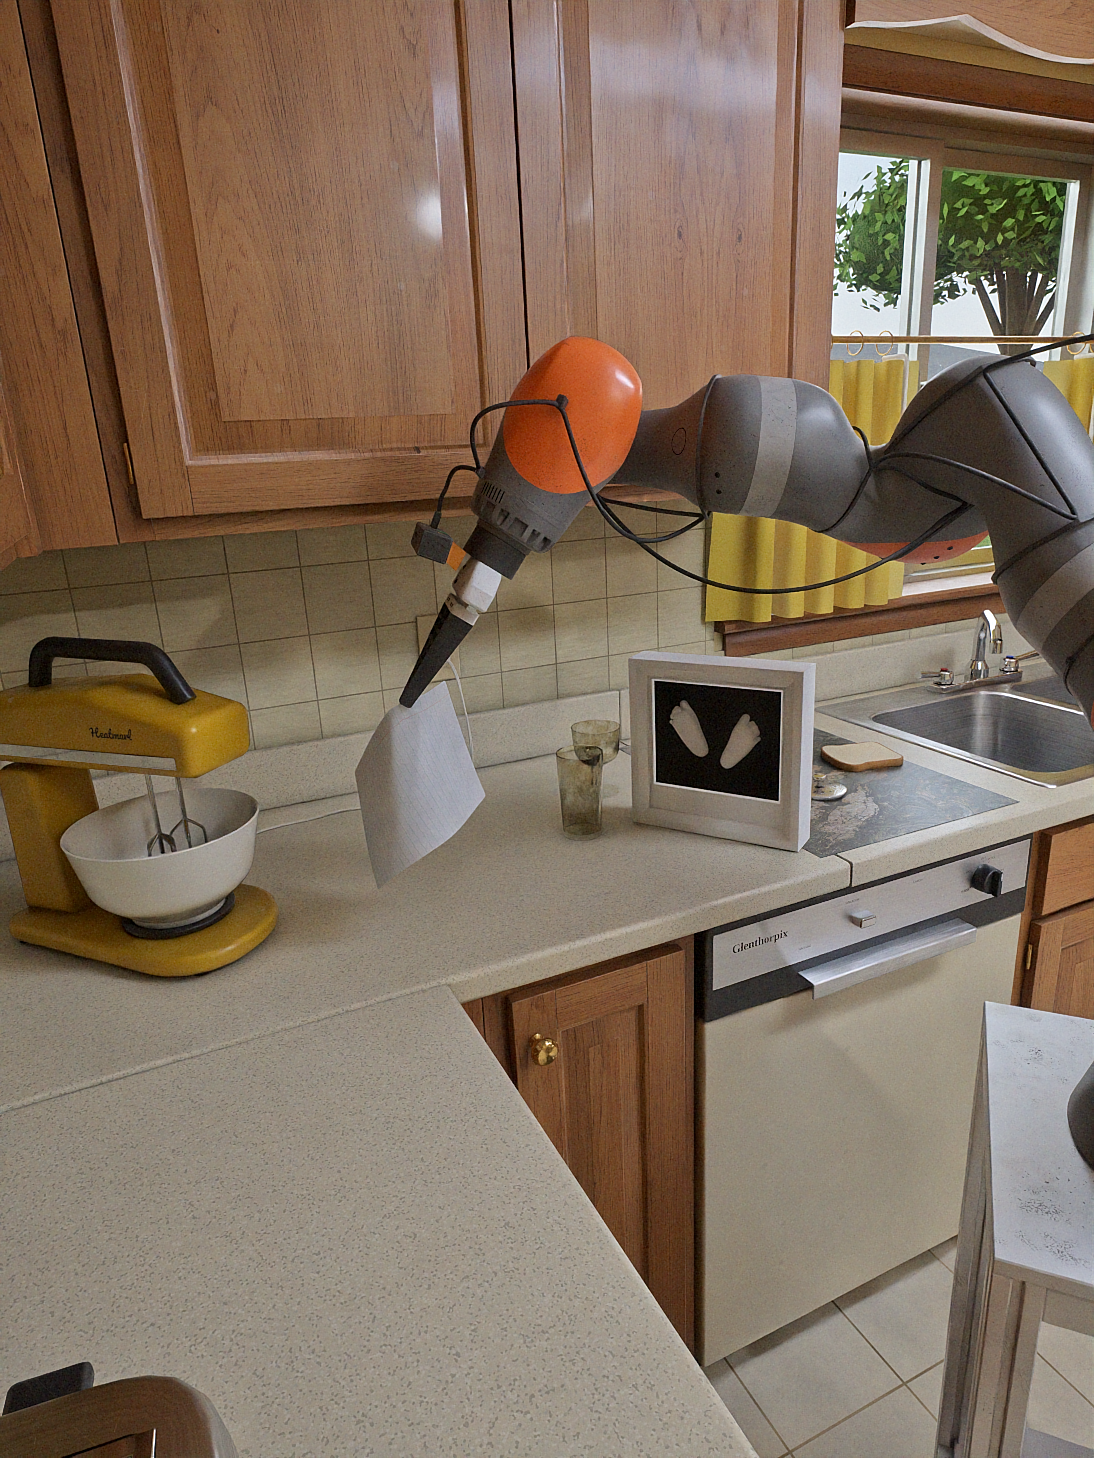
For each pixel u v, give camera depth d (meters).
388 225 1.042
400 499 1.126
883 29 1.601
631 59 1.111
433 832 0.970
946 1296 1.580
